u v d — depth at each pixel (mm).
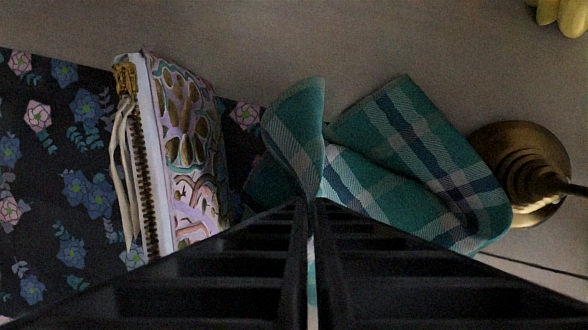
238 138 197
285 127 119
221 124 197
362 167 182
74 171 206
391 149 187
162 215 115
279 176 194
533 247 190
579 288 190
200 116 146
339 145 184
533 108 183
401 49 186
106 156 204
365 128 188
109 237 208
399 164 188
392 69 187
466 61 183
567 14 146
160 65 117
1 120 207
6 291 217
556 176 146
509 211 159
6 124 207
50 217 210
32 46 202
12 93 205
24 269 216
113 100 201
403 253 59
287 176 188
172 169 121
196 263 58
